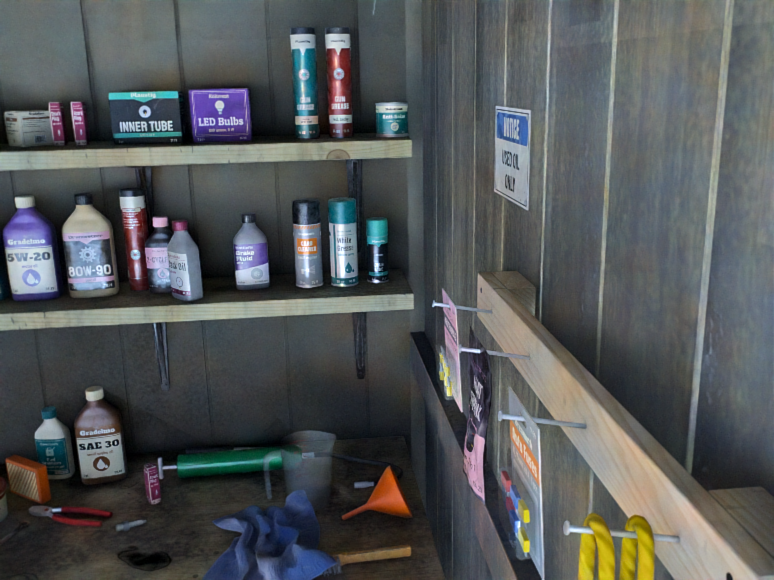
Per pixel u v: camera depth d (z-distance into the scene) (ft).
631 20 2.184
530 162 3.226
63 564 5.044
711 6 1.759
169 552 5.147
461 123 4.593
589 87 2.526
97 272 5.661
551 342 2.557
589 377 2.256
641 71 2.136
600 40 2.415
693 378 1.928
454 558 5.574
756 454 1.665
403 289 5.744
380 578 4.830
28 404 6.342
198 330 6.333
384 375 6.607
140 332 6.286
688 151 1.896
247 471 6.112
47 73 5.709
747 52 1.626
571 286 2.794
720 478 1.820
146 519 5.542
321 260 5.879
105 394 6.389
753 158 1.623
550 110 2.934
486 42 3.882
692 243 1.900
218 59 5.810
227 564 4.996
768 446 1.619
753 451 1.676
